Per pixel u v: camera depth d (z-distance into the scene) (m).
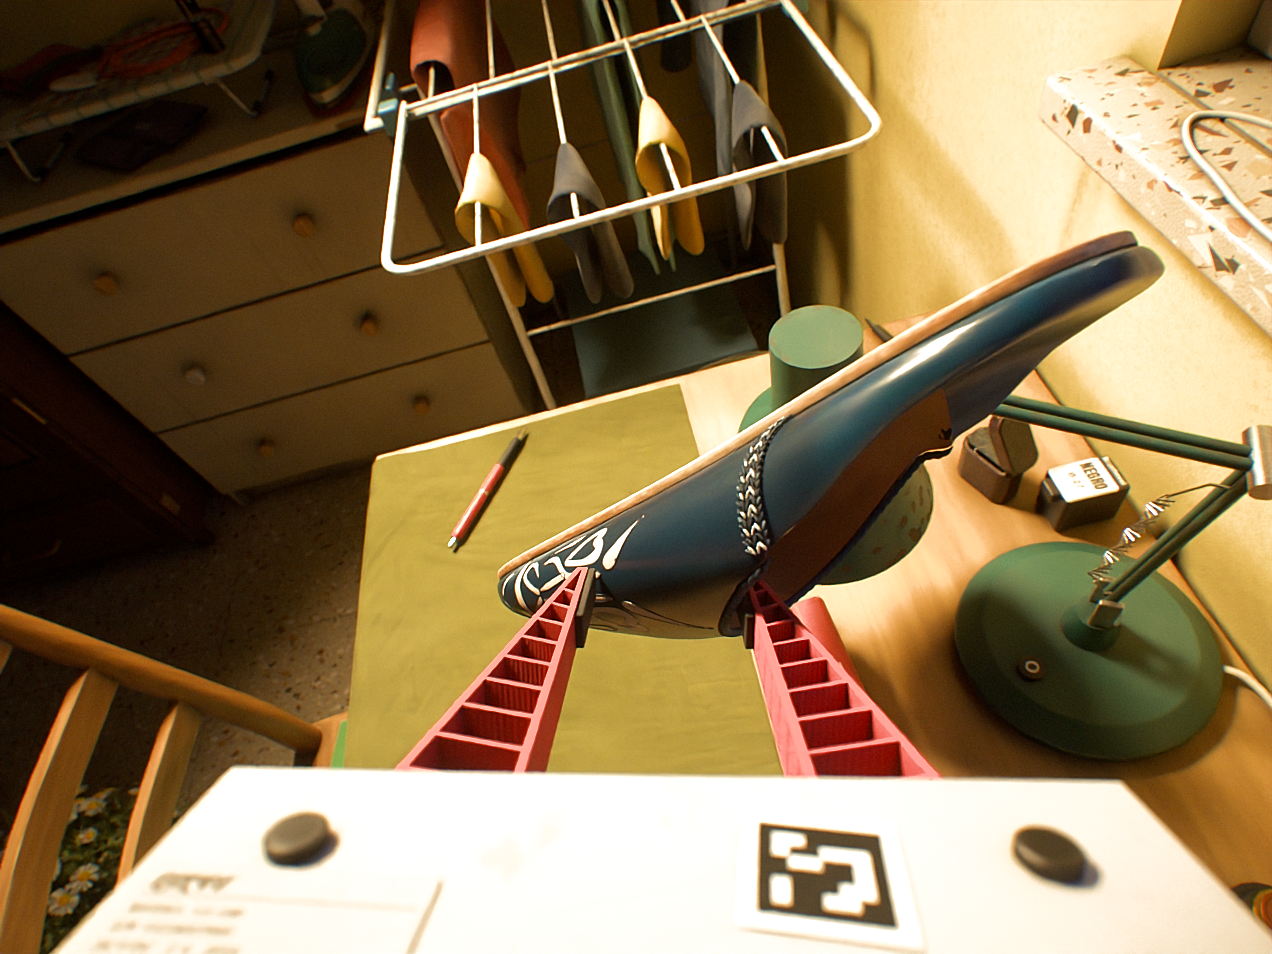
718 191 1.809
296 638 1.543
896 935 0.060
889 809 0.076
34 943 0.547
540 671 0.145
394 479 0.699
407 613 0.608
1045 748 0.447
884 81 0.825
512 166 1.176
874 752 0.115
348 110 1.108
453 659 0.574
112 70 1.087
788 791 0.079
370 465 1.803
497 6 1.430
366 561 0.649
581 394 1.787
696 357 1.410
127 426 1.531
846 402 0.141
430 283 1.374
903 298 0.946
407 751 0.536
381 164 1.186
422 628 0.597
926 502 0.402
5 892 0.545
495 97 1.214
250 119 1.174
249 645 1.559
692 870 0.068
